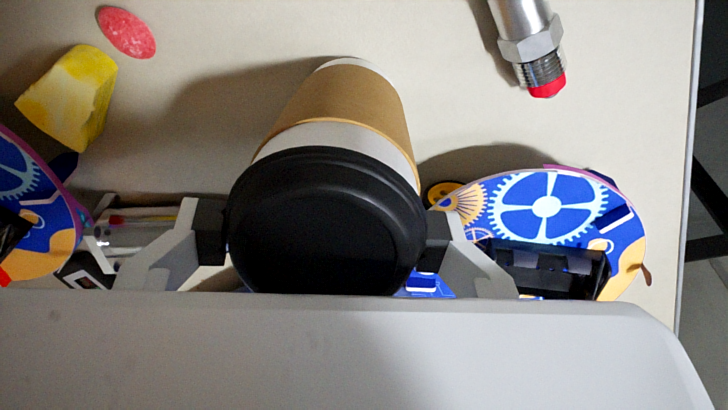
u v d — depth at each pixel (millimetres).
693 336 1254
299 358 121
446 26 217
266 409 111
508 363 129
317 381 118
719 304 1296
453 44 222
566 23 214
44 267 277
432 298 142
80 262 308
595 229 241
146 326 121
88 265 311
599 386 128
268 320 127
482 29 217
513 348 132
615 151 253
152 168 273
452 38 220
